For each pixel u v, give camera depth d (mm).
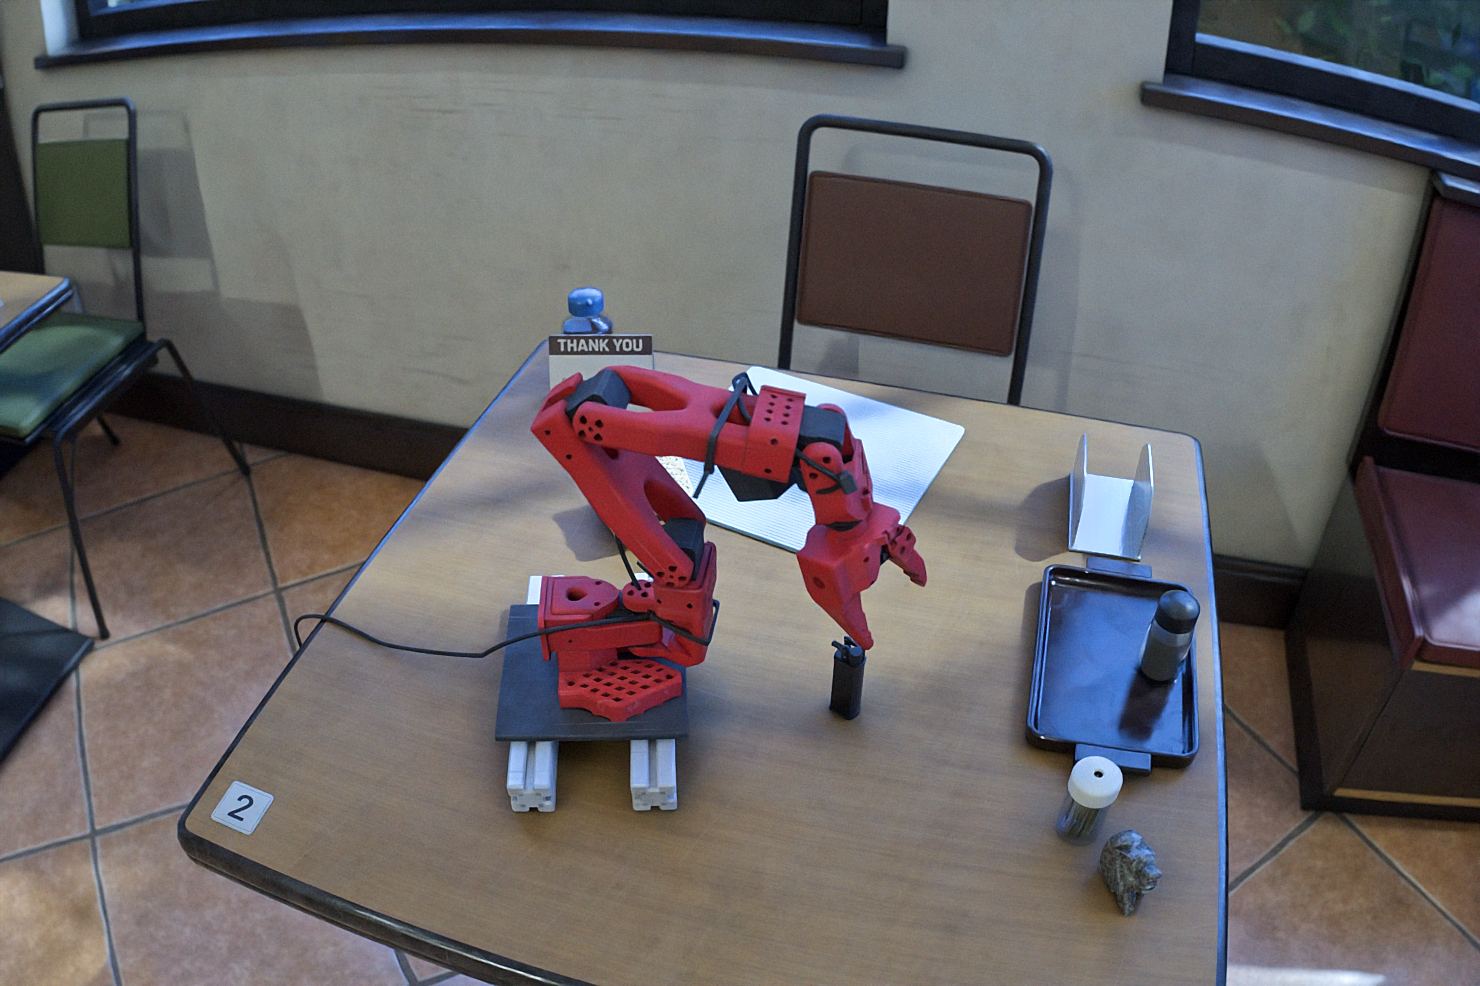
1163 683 821
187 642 1791
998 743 782
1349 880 1409
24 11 1800
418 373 2074
